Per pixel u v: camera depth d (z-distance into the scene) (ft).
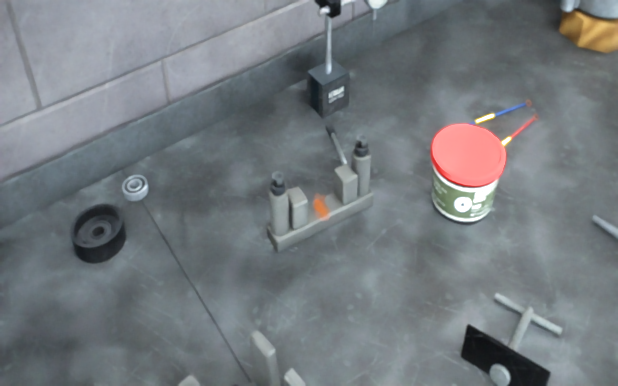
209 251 2.954
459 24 4.285
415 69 3.932
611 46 3.984
